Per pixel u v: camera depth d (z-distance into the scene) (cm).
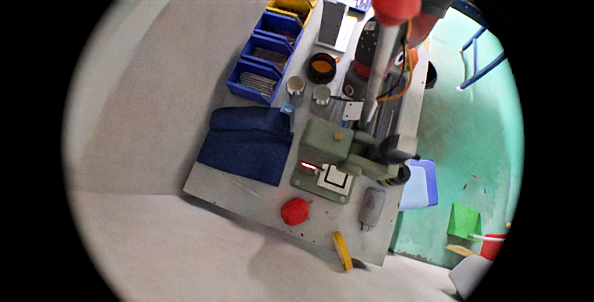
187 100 57.8
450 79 162.2
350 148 33.6
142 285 18.6
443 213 136.7
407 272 78.1
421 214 136.9
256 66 68.0
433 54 168.2
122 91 36.2
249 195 65.4
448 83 161.3
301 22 79.8
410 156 24.1
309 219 63.5
